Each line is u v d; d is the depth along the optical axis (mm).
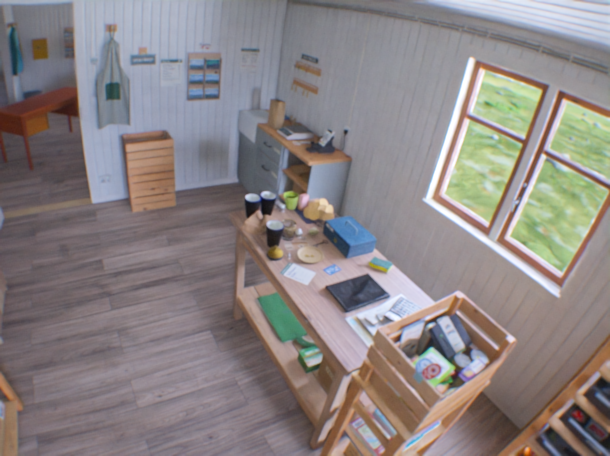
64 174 3971
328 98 3185
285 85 3773
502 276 2032
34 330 2121
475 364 1197
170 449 1691
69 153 4473
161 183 3502
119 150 3423
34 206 3327
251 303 2379
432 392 1011
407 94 2412
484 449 1874
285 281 1696
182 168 3895
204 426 1844
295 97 3657
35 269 2599
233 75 3616
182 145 3751
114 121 3164
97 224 3246
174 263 2961
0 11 4129
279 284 1697
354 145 3007
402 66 2401
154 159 3334
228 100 3743
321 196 3097
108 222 3300
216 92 3602
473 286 2230
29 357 1941
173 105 3467
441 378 1152
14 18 4746
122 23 2799
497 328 1270
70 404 1764
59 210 3339
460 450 1868
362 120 2863
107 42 2770
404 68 2382
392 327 1238
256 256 1880
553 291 1745
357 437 1455
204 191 4056
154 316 2453
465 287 2287
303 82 3431
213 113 3737
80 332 2205
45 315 2250
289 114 3824
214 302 2663
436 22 2057
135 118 3334
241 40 3448
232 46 3437
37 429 1580
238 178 4223
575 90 1459
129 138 3372
